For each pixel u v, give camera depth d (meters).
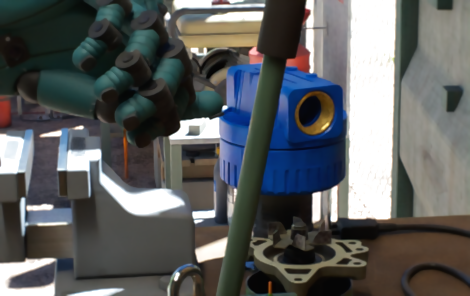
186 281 1.073
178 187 3.412
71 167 1.024
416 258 1.163
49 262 3.760
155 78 0.625
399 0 2.720
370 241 1.212
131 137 0.632
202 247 1.201
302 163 1.081
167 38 0.636
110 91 0.608
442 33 2.439
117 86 0.611
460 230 1.223
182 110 0.646
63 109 0.690
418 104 2.532
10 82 0.692
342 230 1.209
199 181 3.938
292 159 1.078
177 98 0.646
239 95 1.142
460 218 1.278
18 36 0.676
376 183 4.537
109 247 1.073
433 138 2.366
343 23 3.397
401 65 2.740
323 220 1.026
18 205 1.058
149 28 0.626
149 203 1.096
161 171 3.974
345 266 0.985
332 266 0.986
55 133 5.321
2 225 1.060
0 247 1.065
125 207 1.067
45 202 4.356
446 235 1.226
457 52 2.297
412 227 1.231
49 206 4.310
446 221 1.269
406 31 2.720
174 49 0.638
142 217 1.070
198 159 3.908
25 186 1.019
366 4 8.924
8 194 1.019
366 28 7.899
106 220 1.067
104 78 0.611
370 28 7.898
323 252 1.039
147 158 4.910
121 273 1.081
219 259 1.167
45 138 5.240
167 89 0.622
